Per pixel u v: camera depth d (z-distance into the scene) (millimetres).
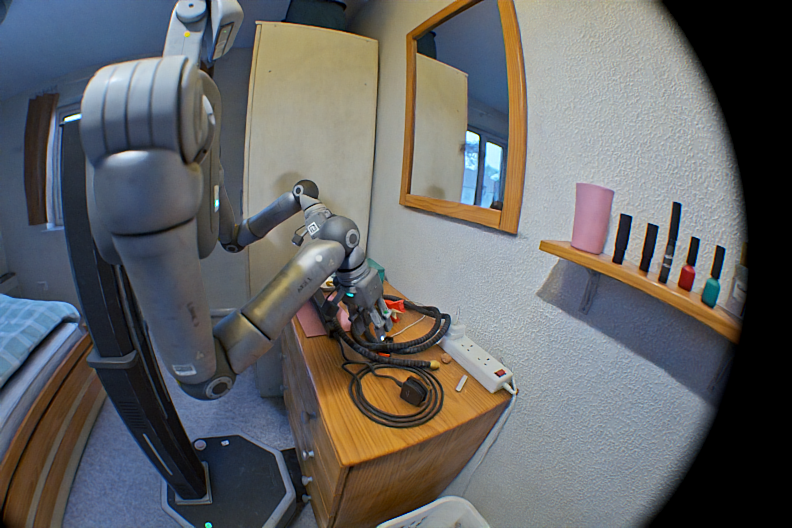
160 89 137
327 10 926
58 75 1099
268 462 761
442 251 765
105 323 343
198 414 1177
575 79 271
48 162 1289
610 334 263
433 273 811
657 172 161
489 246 581
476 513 363
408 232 947
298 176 1084
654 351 164
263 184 1053
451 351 574
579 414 287
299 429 780
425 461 419
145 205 169
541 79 350
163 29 1123
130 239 182
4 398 348
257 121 966
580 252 260
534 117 399
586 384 292
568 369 342
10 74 606
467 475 546
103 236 259
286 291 380
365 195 1192
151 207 173
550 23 262
